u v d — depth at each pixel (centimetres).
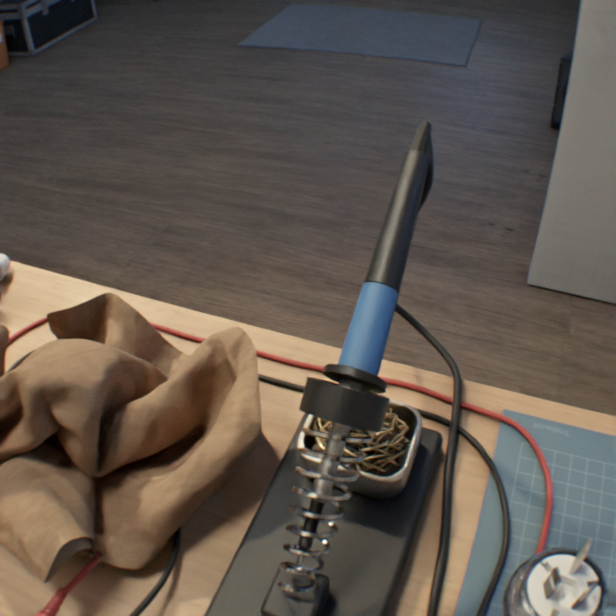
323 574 25.9
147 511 28.9
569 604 20.4
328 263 174.3
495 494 31.7
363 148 222.8
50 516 26.5
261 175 211.9
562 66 213.6
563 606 20.9
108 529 29.9
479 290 162.9
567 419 35.2
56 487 28.4
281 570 26.1
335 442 25.6
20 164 231.1
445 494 31.7
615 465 32.3
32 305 45.4
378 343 26.4
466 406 36.1
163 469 32.5
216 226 190.6
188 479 29.1
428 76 271.6
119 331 36.9
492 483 32.2
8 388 28.1
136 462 33.6
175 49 316.3
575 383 137.2
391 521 29.6
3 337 33.8
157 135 239.9
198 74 286.1
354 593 26.9
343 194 200.4
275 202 198.8
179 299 166.2
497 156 215.3
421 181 28.8
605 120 126.1
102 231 192.2
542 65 281.6
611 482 31.5
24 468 29.0
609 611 26.0
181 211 197.9
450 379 38.2
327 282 168.3
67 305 45.2
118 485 31.6
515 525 30.2
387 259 27.4
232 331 33.4
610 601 26.3
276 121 242.6
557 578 19.8
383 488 29.3
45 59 325.7
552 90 258.9
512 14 345.2
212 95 265.9
